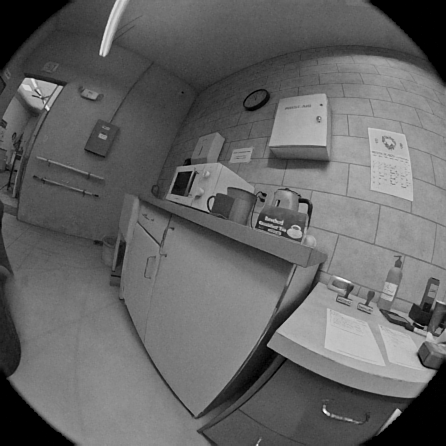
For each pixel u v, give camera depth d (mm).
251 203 709
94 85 1147
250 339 271
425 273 204
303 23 465
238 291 327
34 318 287
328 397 89
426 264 210
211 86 2076
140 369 490
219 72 1748
